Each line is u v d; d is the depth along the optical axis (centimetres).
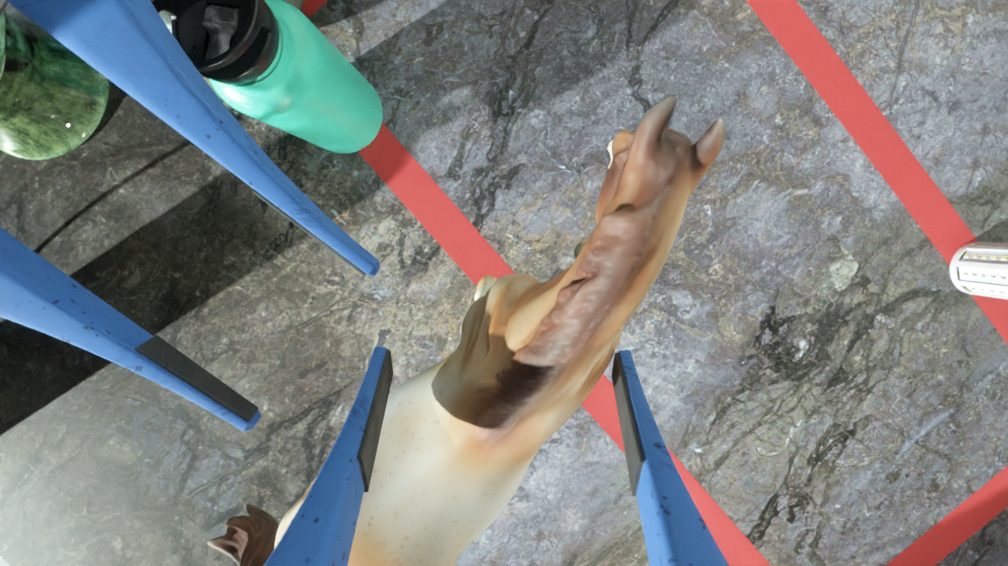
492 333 16.2
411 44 55.1
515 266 57.1
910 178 56.1
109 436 59.1
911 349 57.8
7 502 59.8
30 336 58.1
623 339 57.8
